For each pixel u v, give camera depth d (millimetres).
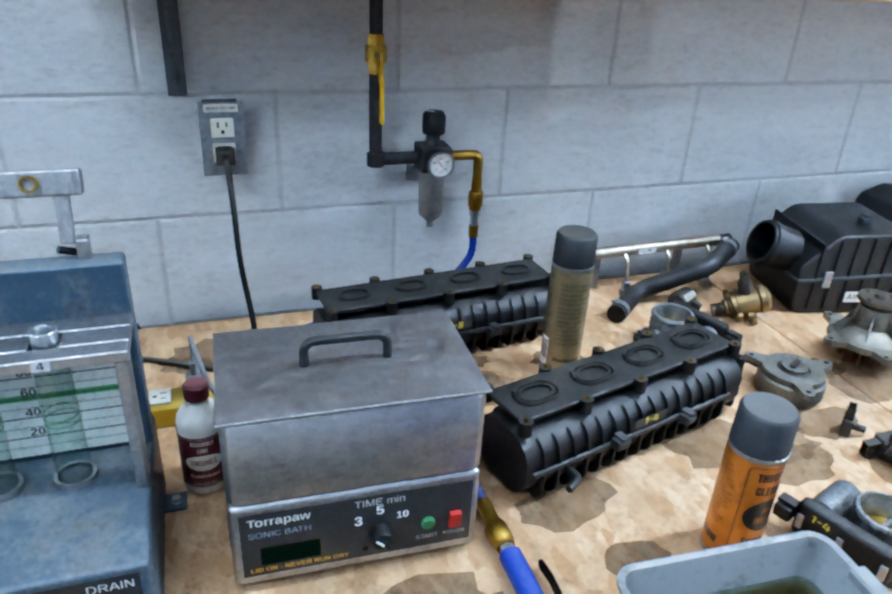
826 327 1392
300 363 773
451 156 1209
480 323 1214
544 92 1332
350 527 787
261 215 1269
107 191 1171
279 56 1160
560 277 1111
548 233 1474
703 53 1399
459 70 1263
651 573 725
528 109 1337
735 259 1667
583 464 958
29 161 1115
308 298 1370
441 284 1216
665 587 738
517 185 1401
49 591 659
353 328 851
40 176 701
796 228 1455
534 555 856
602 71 1349
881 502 895
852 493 912
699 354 1058
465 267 1366
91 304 736
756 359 1186
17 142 1099
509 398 937
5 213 1138
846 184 1670
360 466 753
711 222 1595
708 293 1496
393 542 816
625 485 971
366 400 728
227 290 1312
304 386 744
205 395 869
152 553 712
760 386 1169
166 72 1107
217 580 802
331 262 1351
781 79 1483
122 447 819
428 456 773
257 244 1290
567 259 1093
